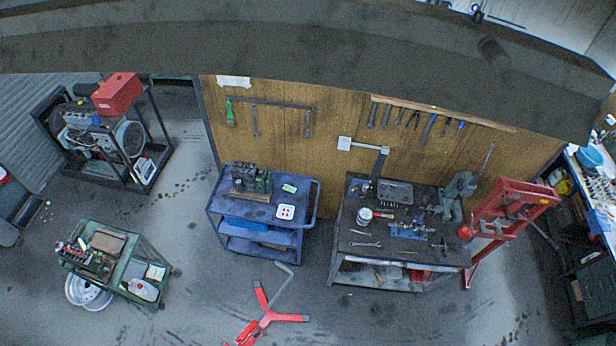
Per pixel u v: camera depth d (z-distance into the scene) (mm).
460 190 1663
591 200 2033
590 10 2492
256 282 2350
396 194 1959
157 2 246
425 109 1316
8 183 2235
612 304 1586
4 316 1821
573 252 2387
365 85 267
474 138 1601
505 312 2233
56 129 2550
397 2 244
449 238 1753
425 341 2100
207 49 271
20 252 2252
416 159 1850
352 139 1813
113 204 2765
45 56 288
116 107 2141
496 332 2116
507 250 2664
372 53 257
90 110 2470
